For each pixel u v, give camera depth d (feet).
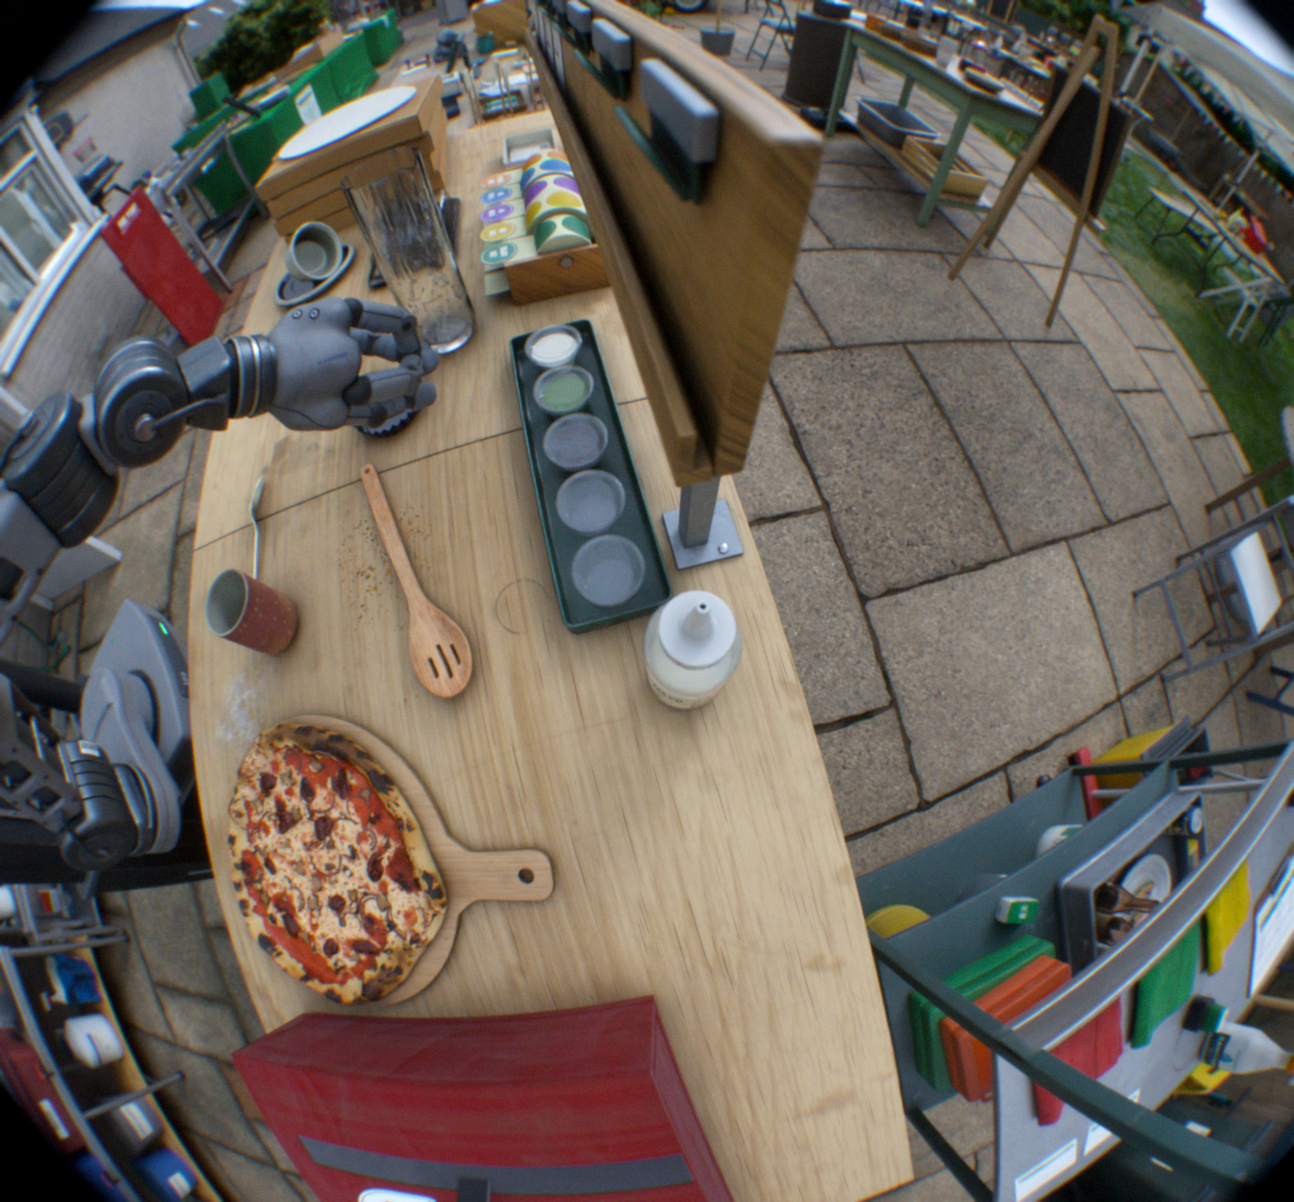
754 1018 1.229
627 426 1.789
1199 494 5.299
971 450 5.202
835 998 1.244
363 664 1.526
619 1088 0.799
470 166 2.439
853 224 6.446
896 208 6.728
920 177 6.172
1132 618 4.658
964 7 11.102
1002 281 6.291
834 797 4.146
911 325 5.763
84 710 1.235
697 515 1.430
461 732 1.476
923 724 4.328
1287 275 10.379
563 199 1.767
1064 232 7.246
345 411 1.046
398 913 1.246
